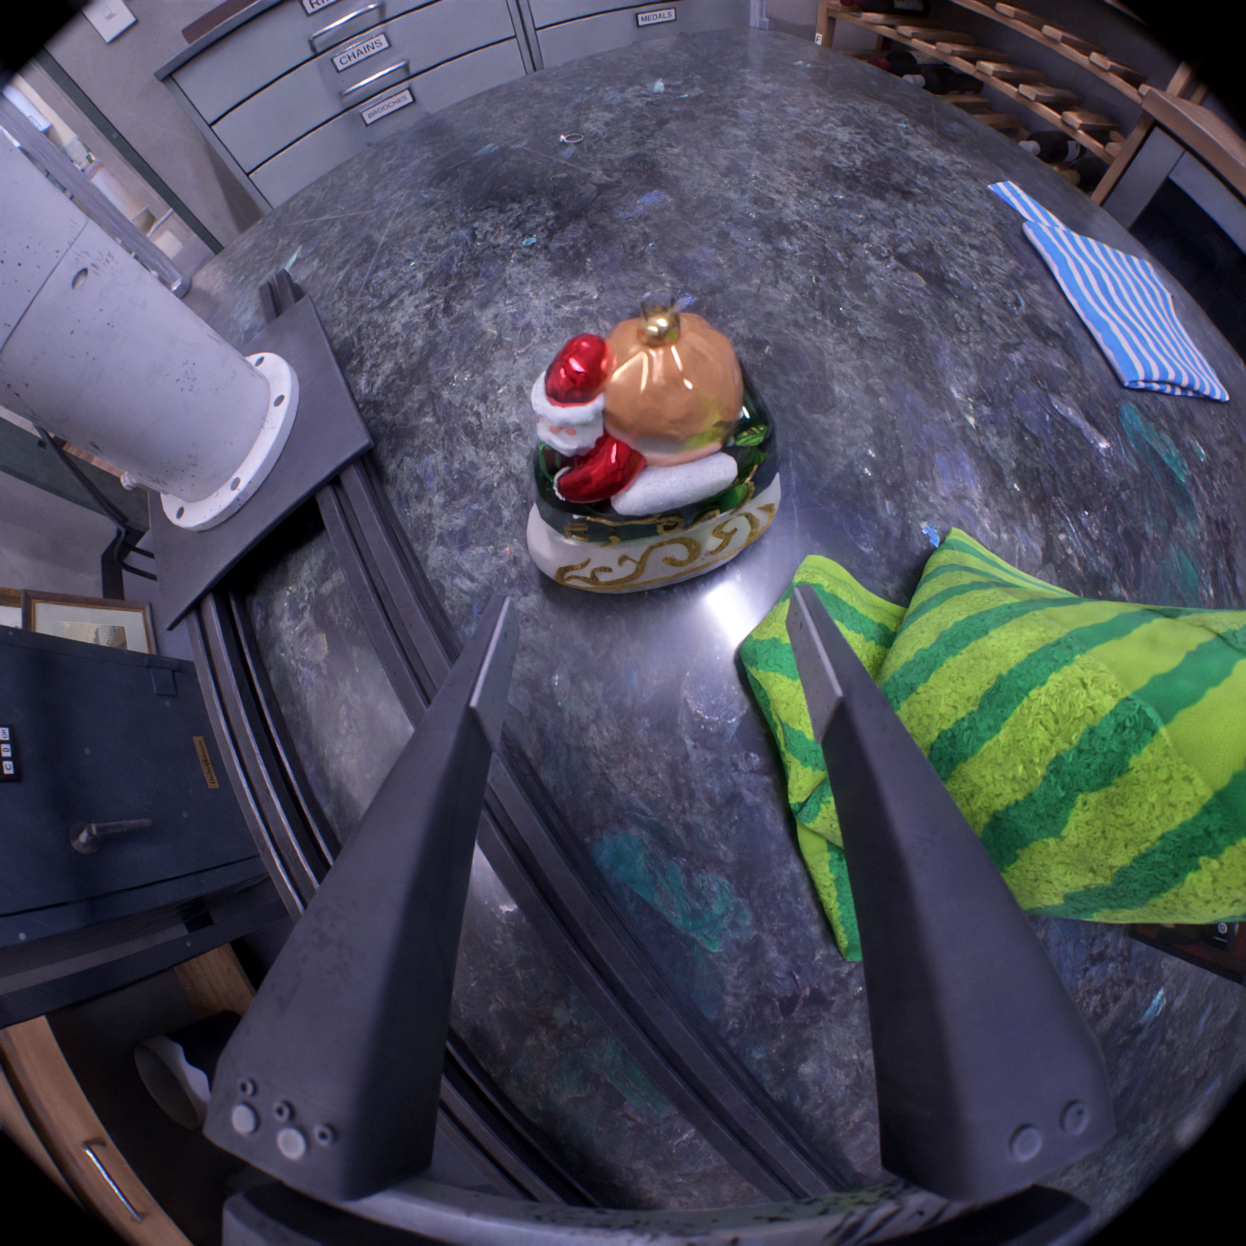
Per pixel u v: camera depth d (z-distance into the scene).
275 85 0.354
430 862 0.064
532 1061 0.174
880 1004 0.051
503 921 0.193
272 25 0.264
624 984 0.154
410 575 0.209
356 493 0.216
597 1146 0.157
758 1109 0.132
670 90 0.331
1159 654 0.063
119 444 0.150
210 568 0.216
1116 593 0.180
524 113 0.347
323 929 0.051
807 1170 0.117
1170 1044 0.098
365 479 0.223
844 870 0.166
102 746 0.577
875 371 0.227
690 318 0.108
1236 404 0.179
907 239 0.247
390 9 0.331
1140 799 0.055
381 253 0.308
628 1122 0.160
